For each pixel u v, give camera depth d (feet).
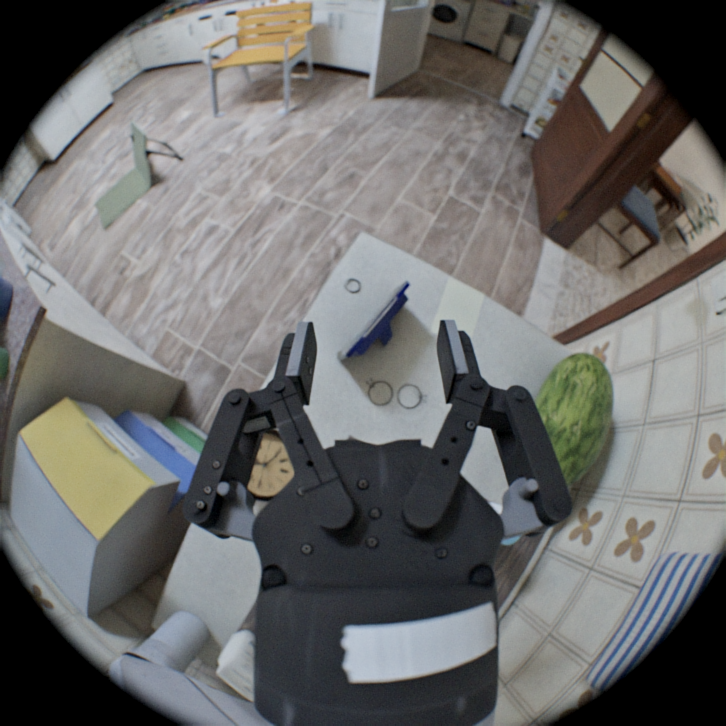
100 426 1.865
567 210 4.450
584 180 3.642
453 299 2.074
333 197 5.080
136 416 2.727
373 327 1.724
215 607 1.493
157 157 5.232
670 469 1.062
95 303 4.367
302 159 5.276
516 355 2.022
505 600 1.620
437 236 5.029
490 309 2.083
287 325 4.511
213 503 0.307
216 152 5.269
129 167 5.160
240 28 4.054
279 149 5.326
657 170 4.270
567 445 1.431
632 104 1.941
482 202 5.310
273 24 4.039
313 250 4.810
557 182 4.574
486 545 0.271
